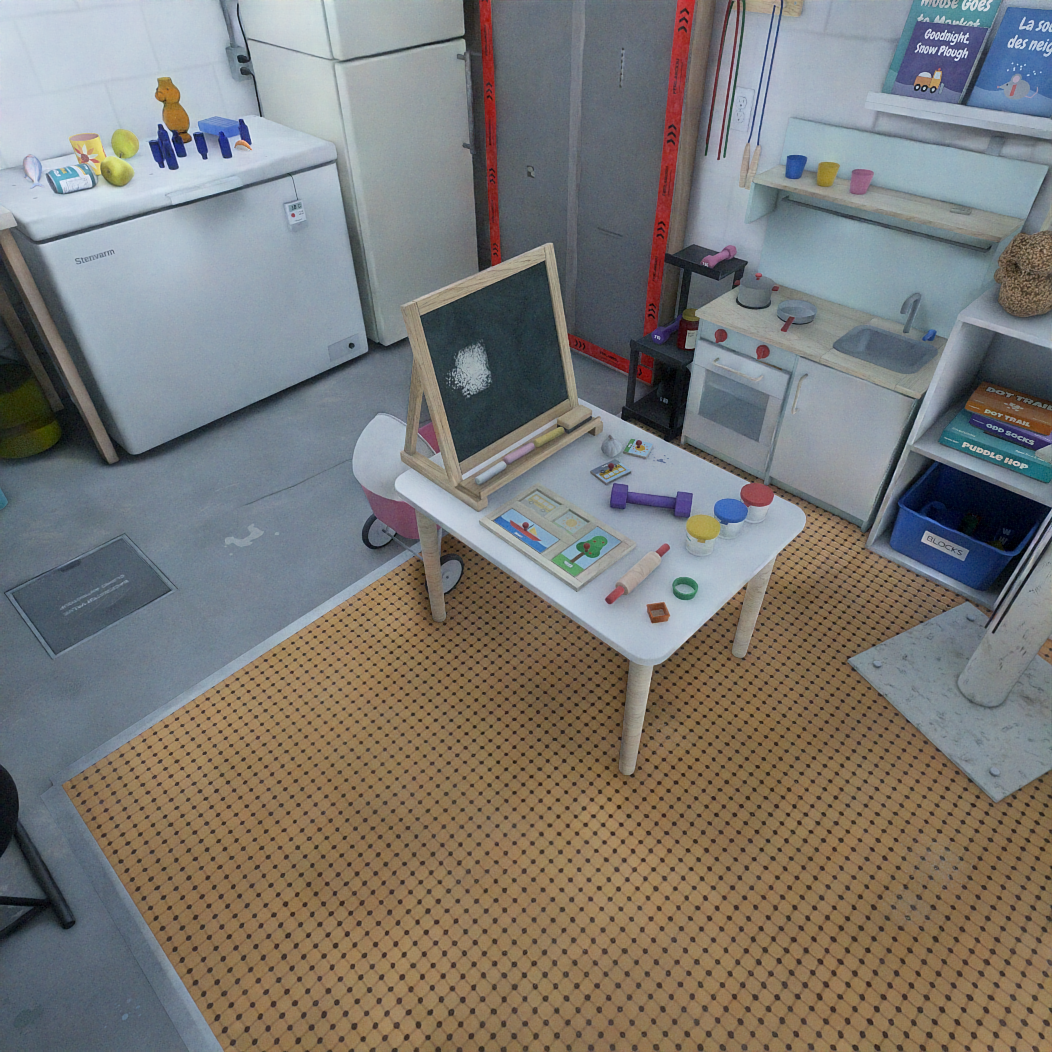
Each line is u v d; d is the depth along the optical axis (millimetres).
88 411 2589
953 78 1898
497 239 3261
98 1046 1421
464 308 1654
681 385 2627
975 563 2139
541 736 1872
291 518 2500
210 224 2510
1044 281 1726
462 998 1457
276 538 2429
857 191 2128
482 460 1805
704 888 1600
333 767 1819
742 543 1654
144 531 2464
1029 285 1736
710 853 1653
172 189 2377
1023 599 1693
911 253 2204
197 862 1659
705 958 1502
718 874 1620
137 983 1495
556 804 1741
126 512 2535
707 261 2480
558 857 1651
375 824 1713
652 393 2936
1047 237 1682
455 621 2151
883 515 2248
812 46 2137
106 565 2353
